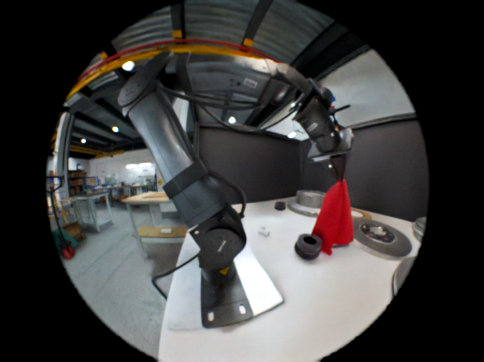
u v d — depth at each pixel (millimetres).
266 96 125
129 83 51
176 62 64
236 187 110
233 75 94
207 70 85
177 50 638
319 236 188
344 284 69
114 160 5123
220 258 98
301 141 747
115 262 474
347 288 59
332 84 1087
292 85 95
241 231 106
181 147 96
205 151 549
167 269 713
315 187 681
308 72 1491
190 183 88
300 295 88
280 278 133
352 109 942
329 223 175
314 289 89
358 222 213
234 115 5385
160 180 1833
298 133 2643
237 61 78
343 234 149
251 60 80
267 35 830
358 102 754
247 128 582
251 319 65
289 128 2983
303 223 336
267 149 675
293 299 85
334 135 118
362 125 250
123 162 5558
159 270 665
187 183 88
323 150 151
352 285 57
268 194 717
